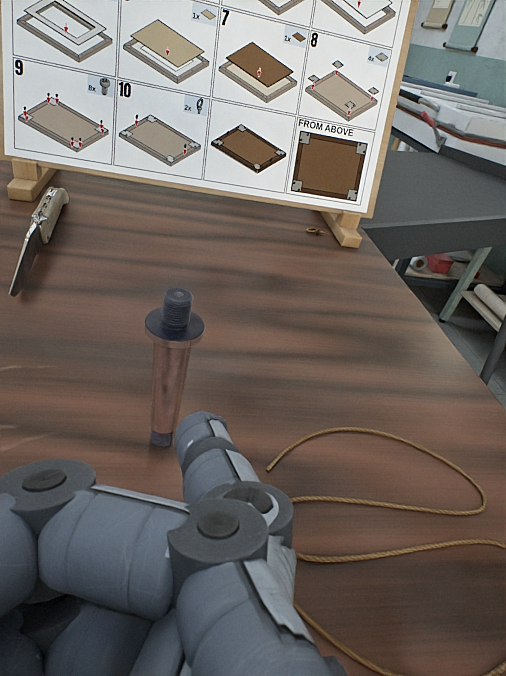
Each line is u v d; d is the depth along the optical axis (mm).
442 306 2295
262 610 52
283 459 250
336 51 479
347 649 177
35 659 72
